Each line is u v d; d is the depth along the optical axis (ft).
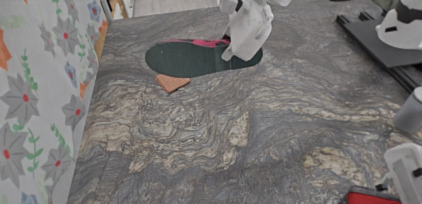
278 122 2.512
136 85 3.015
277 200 1.985
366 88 2.762
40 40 2.121
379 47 3.054
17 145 1.789
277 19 3.873
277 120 2.530
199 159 2.276
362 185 2.027
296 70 3.034
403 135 2.325
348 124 2.446
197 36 3.675
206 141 2.406
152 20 4.078
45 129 2.016
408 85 2.661
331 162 2.181
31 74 2.034
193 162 2.259
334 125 2.447
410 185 1.448
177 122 2.587
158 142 2.430
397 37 2.990
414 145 1.642
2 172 1.540
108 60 3.396
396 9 2.922
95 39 3.728
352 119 2.484
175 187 2.107
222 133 2.459
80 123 3.216
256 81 2.941
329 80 2.882
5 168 1.589
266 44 3.438
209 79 3.013
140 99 2.848
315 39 3.451
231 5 1.460
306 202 1.961
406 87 2.690
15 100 1.739
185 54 1.697
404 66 2.971
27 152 1.877
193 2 10.943
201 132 2.482
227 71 3.095
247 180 2.113
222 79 3.000
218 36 3.643
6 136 1.699
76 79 2.821
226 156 2.281
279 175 2.127
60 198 2.497
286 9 4.070
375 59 3.066
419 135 2.315
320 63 3.097
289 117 2.547
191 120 2.594
